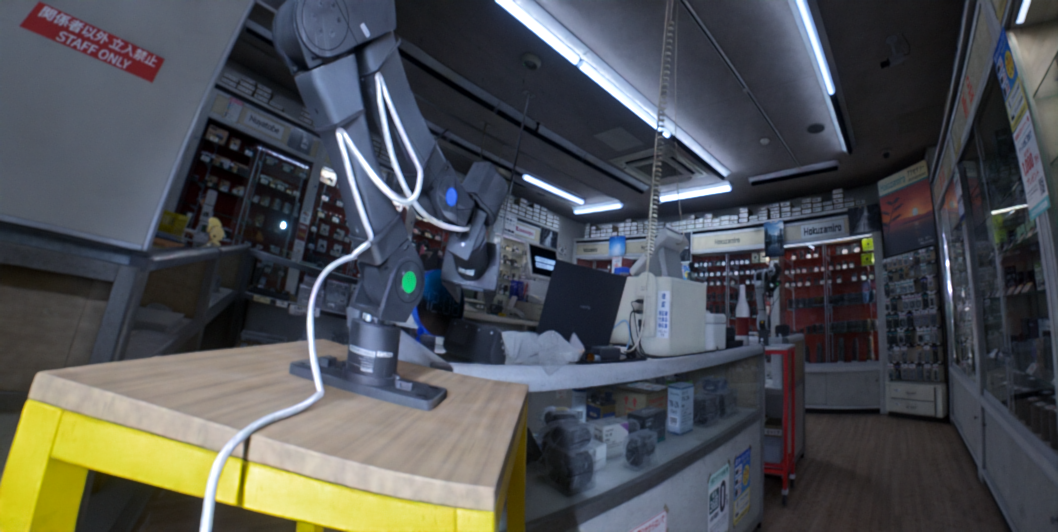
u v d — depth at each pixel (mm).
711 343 1539
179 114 463
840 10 2128
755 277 2508
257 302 1615
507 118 3270
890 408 3395
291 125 2562
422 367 439
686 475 1139
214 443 102
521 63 2647
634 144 3912
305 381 222
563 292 1088
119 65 336
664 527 975
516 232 5432
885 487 1880
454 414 304
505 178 5088
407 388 295
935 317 3174
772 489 2085
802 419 2697
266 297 1467
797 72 2718
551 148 4075
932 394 2961
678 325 1345
